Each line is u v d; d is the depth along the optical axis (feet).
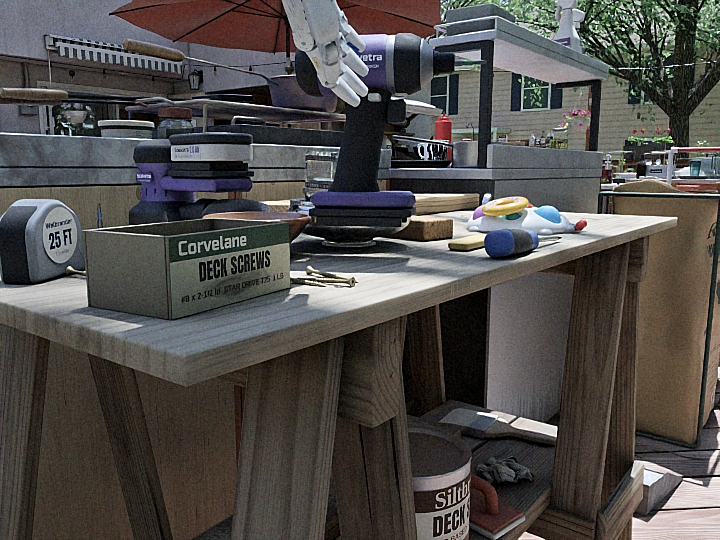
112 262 1.386
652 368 6.731
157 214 2.881
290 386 1.621
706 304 6.320
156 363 1.130
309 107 5.298
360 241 2.546
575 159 6.657
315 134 4.827
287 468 1.615
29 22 25.236
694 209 6.303
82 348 1.292
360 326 1.470
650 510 5.288
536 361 6.340
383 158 5.455
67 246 1.850
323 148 4.821
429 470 2.766
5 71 26.003
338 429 1.989
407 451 1.892
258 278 1.559
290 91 5.256
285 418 1.627
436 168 5.455
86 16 27.055
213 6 20.383
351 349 1.623
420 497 2.684
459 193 5.334
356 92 1.915
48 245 1.762
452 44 5.207
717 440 6.672
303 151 4.648
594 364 3.730
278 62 27.693
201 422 4.133
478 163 5.203
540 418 6.596
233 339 1.175
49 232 1.765
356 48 1.932
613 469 4.396
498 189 5.249
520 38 5.309
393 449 1.861
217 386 4.212
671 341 6.613
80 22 26.874
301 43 1.693
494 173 5.160
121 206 3.519
